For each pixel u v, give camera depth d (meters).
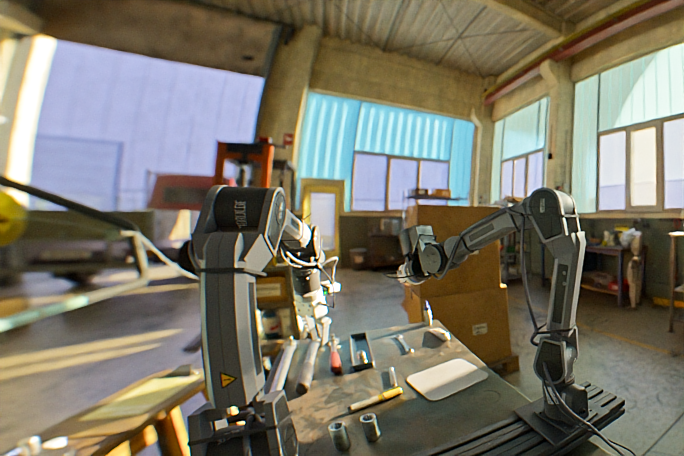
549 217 0.449
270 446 0.130
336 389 0.435
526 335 2.915
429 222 1.693
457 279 1.834
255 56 3.098
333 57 4.617
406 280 0.539
